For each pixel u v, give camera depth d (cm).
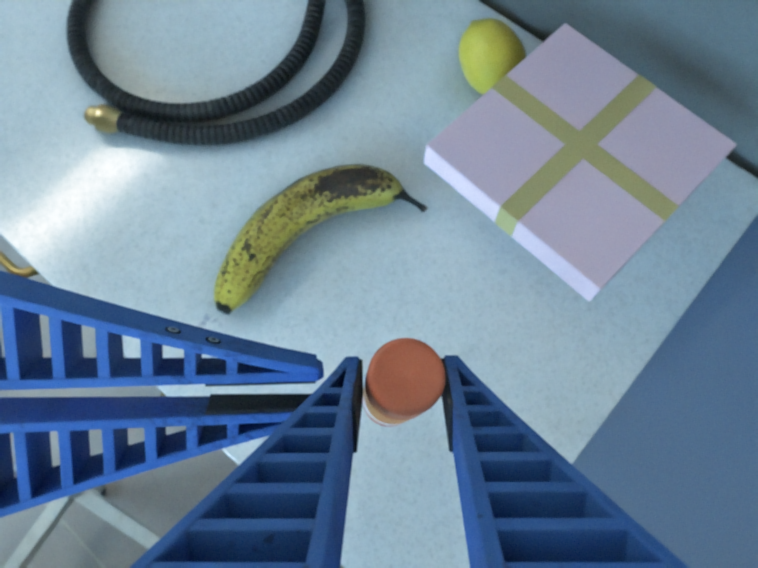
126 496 131.5
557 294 50.8
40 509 130.7
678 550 43.9
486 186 45.0
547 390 48.0
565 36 49.6
